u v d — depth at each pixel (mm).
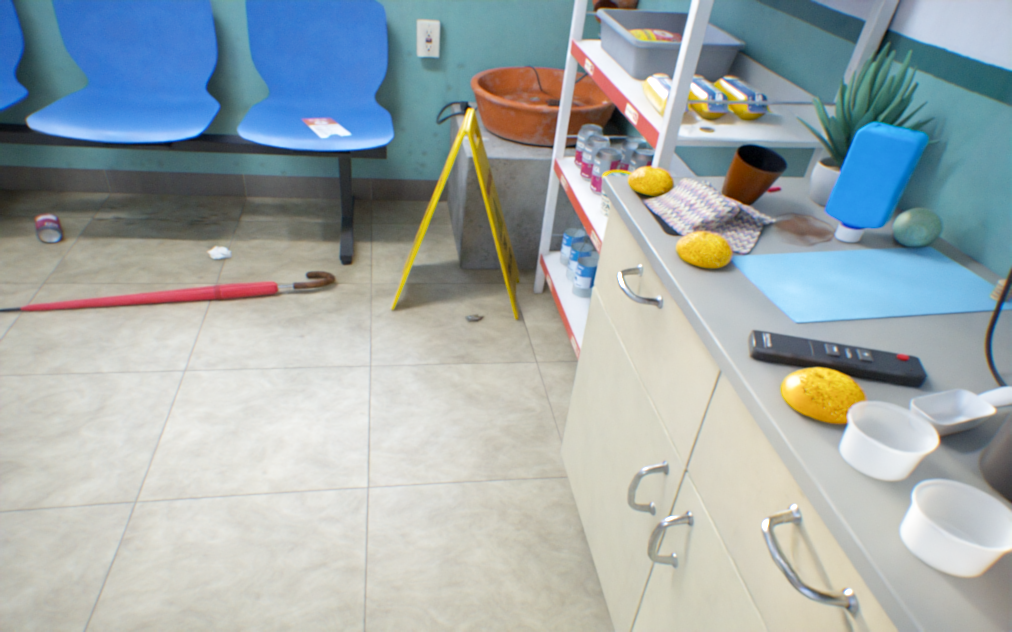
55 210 2595
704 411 910
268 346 2024
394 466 1673
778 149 1555
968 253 1072
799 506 712
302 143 2201
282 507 1552
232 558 1439
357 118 2452
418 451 1720
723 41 1682
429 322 2188
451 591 1411
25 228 2471
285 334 2078
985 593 569
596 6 2340
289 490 1592
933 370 814
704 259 964
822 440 699
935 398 734
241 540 1476
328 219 2720
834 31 1375
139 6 2336
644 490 1124
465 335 2144
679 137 1315
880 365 785
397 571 1439
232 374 1910
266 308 2183
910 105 1185
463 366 2014
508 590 1423
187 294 2157
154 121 2241
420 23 2484
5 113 2537
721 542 877
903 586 566
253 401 1827
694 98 1425
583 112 2241
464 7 2509
